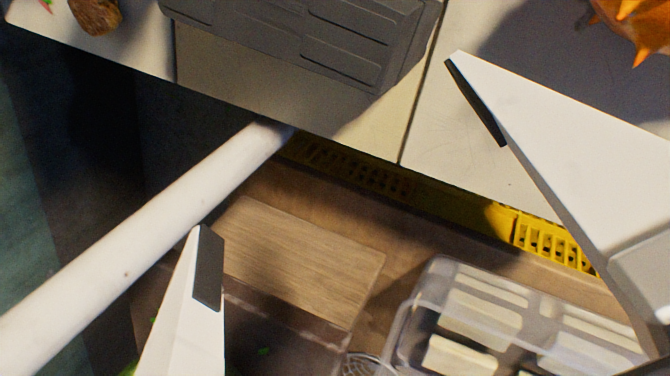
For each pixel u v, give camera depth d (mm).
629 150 78
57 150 1339
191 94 1453
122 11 378
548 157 88
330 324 415
